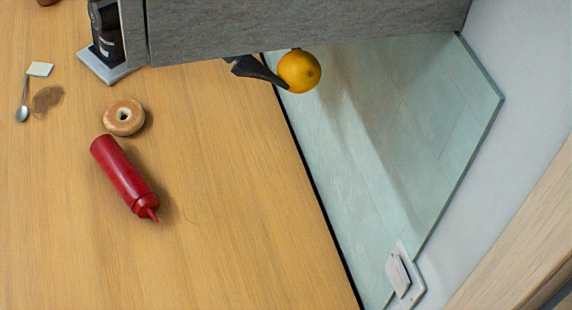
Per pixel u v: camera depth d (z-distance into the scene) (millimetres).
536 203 471
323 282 976
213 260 982
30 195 1019
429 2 515
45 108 1153
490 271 557
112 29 1173
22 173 1047
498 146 535
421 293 735
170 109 1184
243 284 960
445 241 667
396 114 725
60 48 1270
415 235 727
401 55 683
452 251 654
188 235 1008
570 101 424
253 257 994
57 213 1003
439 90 613
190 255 983
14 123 1121
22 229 972
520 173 507
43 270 928
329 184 1024
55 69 1227
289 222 1045
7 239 955
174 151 1119
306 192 1090
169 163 1100
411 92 676
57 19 1334
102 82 1214
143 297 924
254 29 482
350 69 843
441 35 587
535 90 466
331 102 944
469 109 563
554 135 451
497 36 505
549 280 480
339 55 874
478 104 545
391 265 814
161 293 932
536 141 476
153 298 925
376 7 502
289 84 840
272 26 486
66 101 1171
